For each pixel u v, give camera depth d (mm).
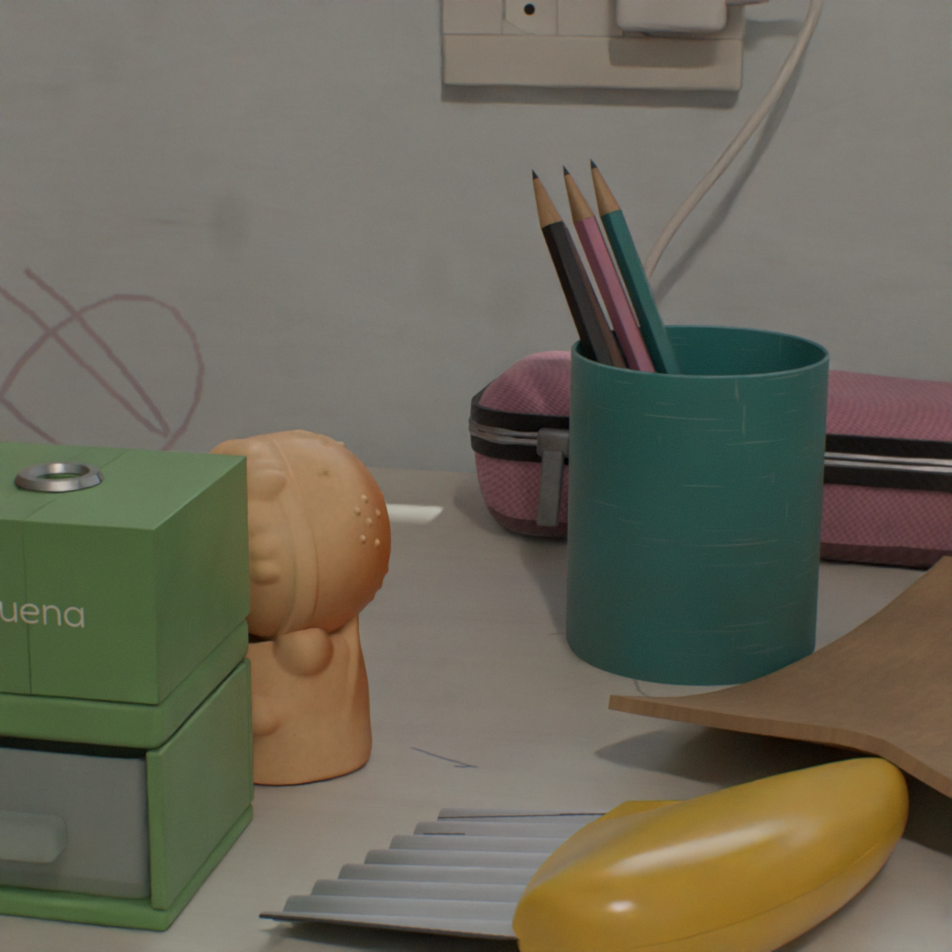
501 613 750
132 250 959
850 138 881
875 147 880
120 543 496
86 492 523
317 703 601
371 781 610
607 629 690
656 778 612
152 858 516
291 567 583
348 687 606
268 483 586
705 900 479
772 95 849
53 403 986
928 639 708
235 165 939
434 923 497
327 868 556
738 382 657
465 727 649
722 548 671
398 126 919
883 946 516
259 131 933
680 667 681
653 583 677
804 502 681
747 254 902
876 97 875
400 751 631
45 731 513
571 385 694
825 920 529
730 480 665
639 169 902
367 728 617
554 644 720
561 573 794
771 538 675
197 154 941
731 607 676
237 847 568
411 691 678
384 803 595
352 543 590
